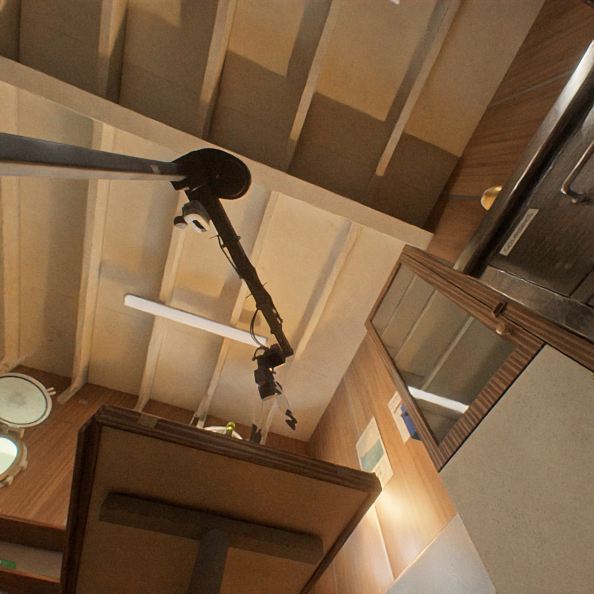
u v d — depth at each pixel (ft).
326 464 2.386
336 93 6.079
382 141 6.432
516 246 1.854
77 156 1.373
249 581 2.994
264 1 5.515
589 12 4.373
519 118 5.089
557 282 1.525
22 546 5.385
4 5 5.217
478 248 2.080
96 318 8.113
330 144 6.451
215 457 2.294
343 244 6.878
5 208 6.590
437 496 4.088
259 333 8.325
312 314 7.609
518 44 5.797
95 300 7.812
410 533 4.340
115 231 7.174
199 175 2.724
